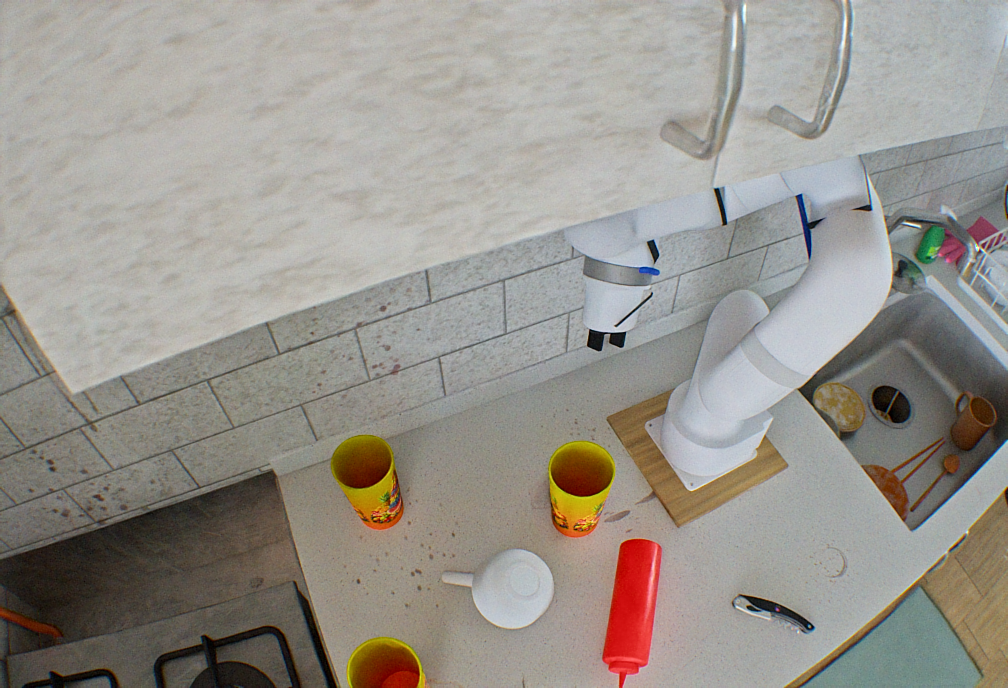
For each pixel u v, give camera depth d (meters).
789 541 0.778
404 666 0.656
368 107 0.240
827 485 0.835
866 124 0.387
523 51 0.251
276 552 0.963
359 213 0.274
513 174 0.296
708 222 0.567
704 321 1.070
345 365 0.781
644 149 0.320
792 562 0.756
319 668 0.701
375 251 0.292
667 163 0.334
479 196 0.297
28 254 0.201
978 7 0.345
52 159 0.183
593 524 0.783
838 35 0.263
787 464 0.854
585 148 0.303
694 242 0.918
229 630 0.726
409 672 0.671
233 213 0.243
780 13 0.288
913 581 0.711
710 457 0.808
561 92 0.274
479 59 0.245
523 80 0.262
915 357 1.259
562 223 0.332
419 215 0.289
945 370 1.192
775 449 0.873
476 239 0.315
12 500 0.645
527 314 0.867
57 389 0.586
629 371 0.995
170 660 0.683
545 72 0.263
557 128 0.288
